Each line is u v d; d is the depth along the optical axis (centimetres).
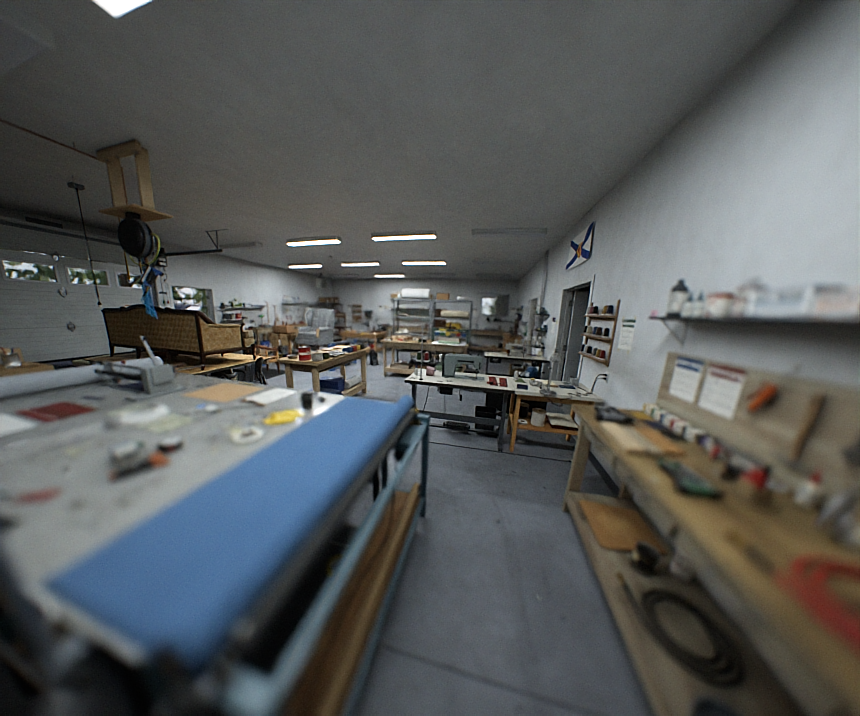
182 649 36.4
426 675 94.4
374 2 101.1
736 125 116.0
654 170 180.1
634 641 92.5
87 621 42.8
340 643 89.7
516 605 121.1
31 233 321.9
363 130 183.3
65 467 81.5
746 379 105.0
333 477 81.1
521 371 570.8
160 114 163.8
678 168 155.4
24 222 308.5
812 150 85.7
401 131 183.7
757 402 96.4
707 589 113.3
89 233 401.2
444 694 89.2
